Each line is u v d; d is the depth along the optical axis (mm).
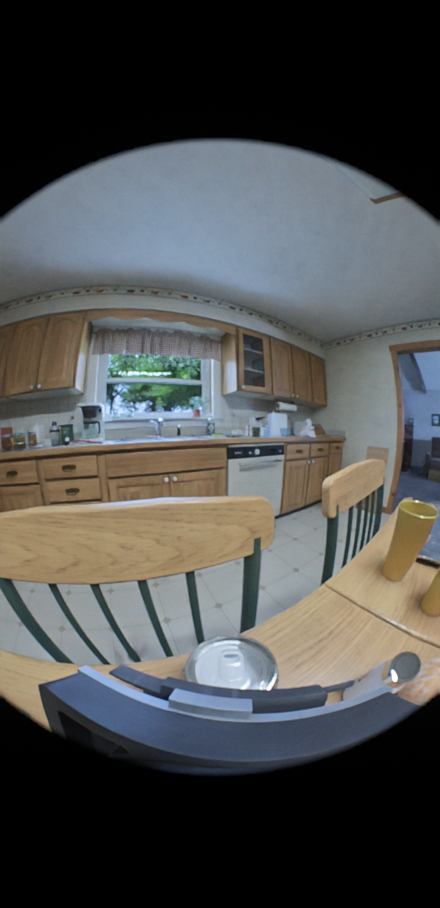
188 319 1410
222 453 1430
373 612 132
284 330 1876
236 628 672
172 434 1827
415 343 1031
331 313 1462
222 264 965
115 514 153
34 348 867
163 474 1275
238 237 653
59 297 823
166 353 1628
